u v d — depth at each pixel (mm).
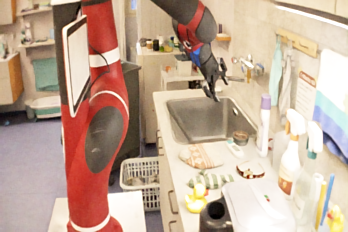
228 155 1240
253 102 1640
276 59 1232
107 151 692
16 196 2398
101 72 834
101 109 709
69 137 690
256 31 1527
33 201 2365
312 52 993
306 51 1034
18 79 3770
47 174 2751
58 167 2874
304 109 1099
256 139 1335
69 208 759
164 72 2644
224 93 1907
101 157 685
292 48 1163
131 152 2770
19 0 3565
